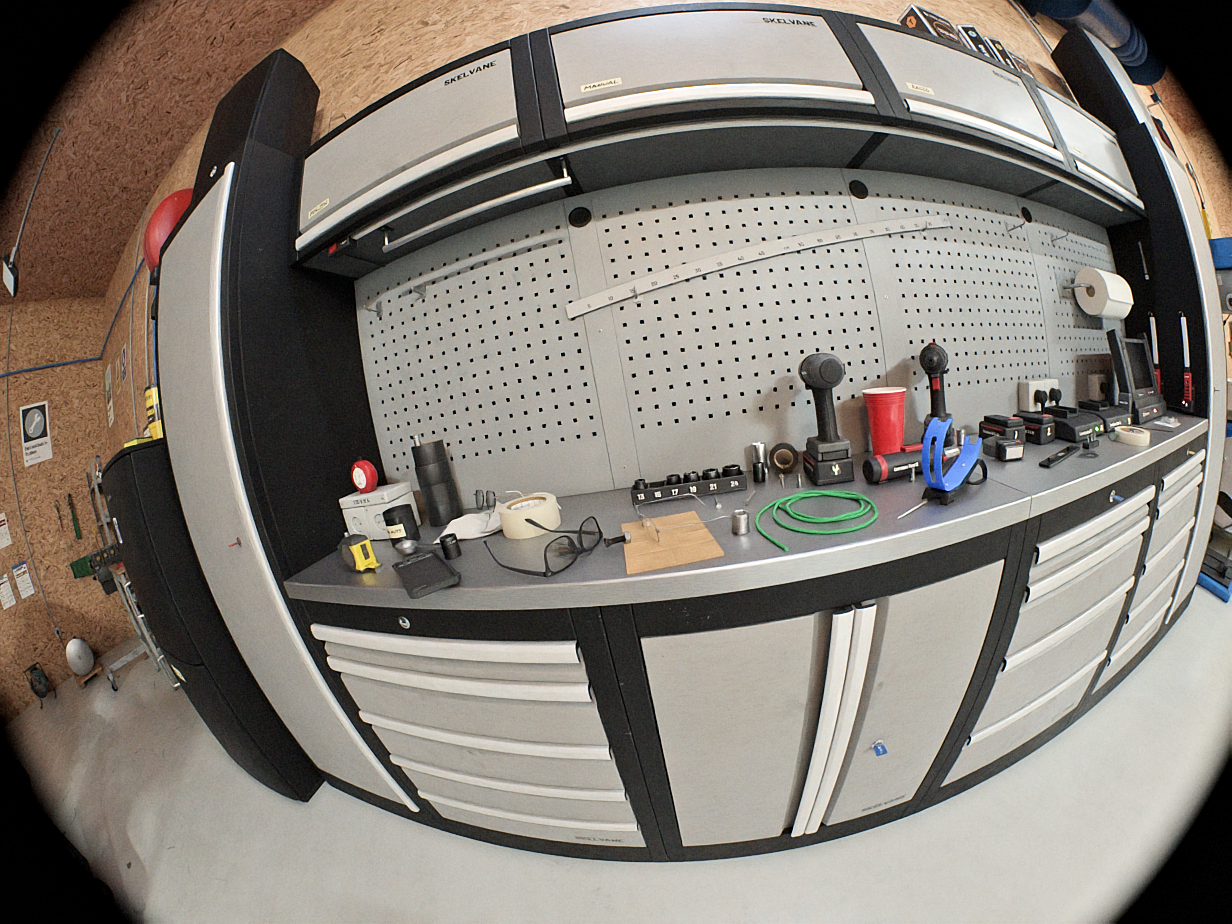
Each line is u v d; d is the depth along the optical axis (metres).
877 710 0.478
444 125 0.526
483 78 0.494
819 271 0.735
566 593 0.482
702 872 0.607
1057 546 0.367
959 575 0.416
